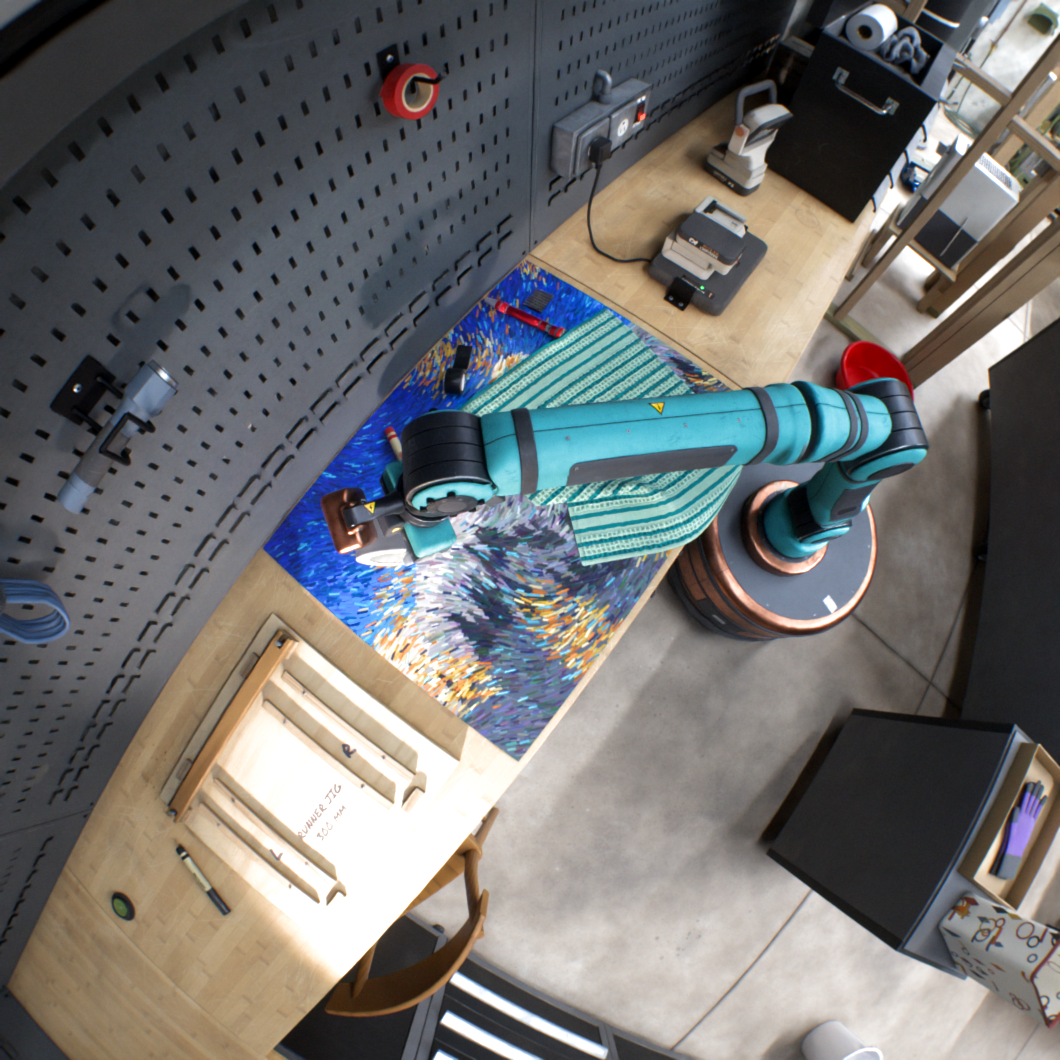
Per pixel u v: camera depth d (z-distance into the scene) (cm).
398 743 68.6
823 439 48.0
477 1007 108.8
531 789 156.3
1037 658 118.6
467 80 44.8
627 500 78.6
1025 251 110.5
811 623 126.5
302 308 52.0
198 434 49.7
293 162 36.7
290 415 63.0
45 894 56.5
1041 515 133.9
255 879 62.3
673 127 97.7
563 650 73.7
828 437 48.1
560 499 77.4
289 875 62.9
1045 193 113.9
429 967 78.1
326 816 65.6
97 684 53.4
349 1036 73.5
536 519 77.8
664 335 86.3
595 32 52.5
